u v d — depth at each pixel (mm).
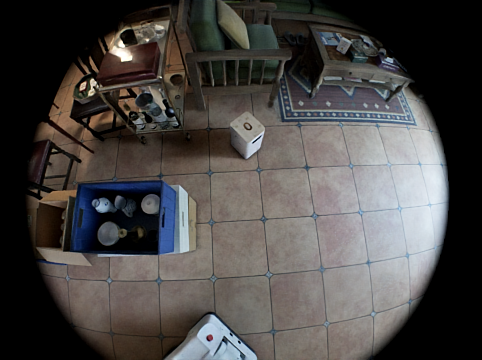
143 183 908
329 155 1723
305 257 1507
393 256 1508
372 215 1594
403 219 1588
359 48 1490
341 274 1476
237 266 1485
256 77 1535
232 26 1230
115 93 1367
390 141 1778
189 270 1473
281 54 1249
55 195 1059
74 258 974
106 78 968
